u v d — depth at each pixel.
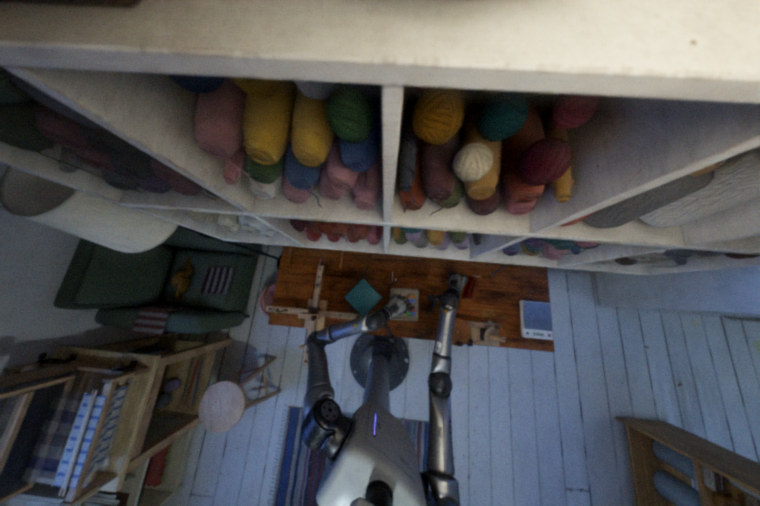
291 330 1.884
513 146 0.346
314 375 0.747
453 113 0.268
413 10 0.147
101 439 1.044
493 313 1.179
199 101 0.289
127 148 0.323
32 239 1.142
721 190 0.327
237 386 1.367
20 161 0.343
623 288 1.694
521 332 1.145
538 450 1.646
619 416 1.686
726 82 0.132
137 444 1.198
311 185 0.364
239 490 1.626
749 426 1.655
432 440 0.674
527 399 1.725
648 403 1.702
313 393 0.675
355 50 0.139
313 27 0.145
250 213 0.461
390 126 0.193
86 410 1.003
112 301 1.281
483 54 0.136
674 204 0.374
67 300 1.142
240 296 1.711
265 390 1.628
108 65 0.157
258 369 1.615
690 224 0.419
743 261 0.534
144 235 0.704
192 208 0.465
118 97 0.227
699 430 1.654
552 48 0.136
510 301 1.192
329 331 0.896
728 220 0.372
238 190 0.415
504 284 1.214
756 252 0.421
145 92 0.251
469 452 1.651
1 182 0.556
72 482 0.948
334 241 0.743
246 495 1.618
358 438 0.592
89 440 0.984
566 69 0.134
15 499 1.061
